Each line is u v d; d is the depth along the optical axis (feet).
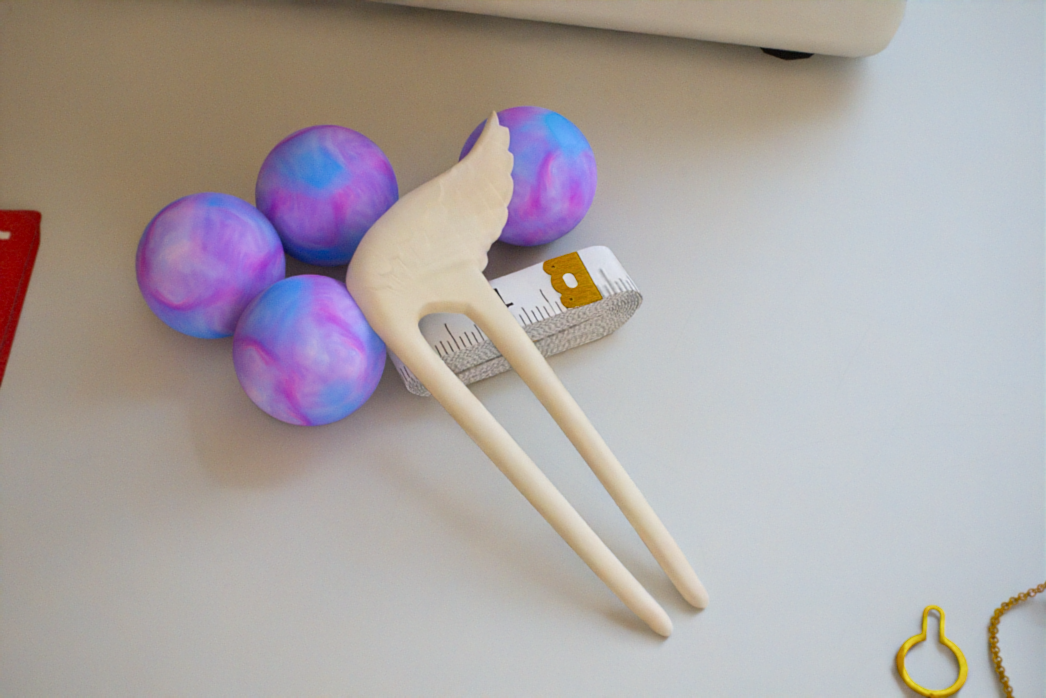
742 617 1.244
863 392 1.368
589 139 1.536
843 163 1.521
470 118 1.550
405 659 1.220
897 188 1.504
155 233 1.323
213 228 1.313
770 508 1.301
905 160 1.524
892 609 1.249
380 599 1.250
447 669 1.216
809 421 1.350
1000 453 1.334
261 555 1.271
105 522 1.287
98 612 1.241
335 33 1.616
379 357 1.302
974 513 1.300
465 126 1.544
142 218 1.472
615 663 1.220
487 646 1.227
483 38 1.615
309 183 1.353
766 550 1.278
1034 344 1.400
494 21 1.629
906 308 1.421
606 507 1.300
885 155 1.528
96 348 1.386
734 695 1.206
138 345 1.389
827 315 1.416
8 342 1.384
